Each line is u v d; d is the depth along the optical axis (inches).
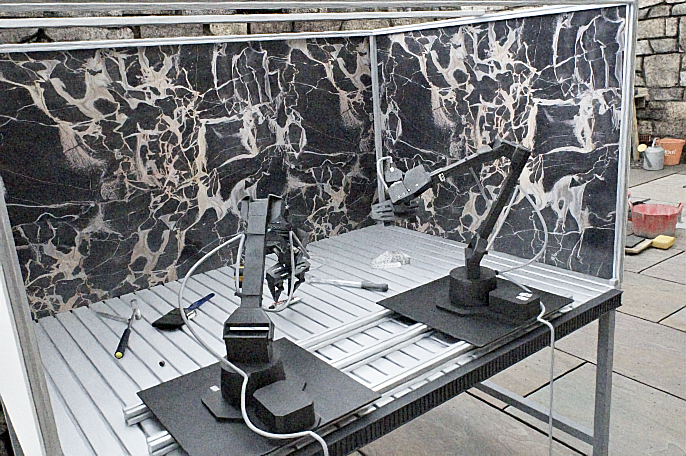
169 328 66.44
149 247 79.64
